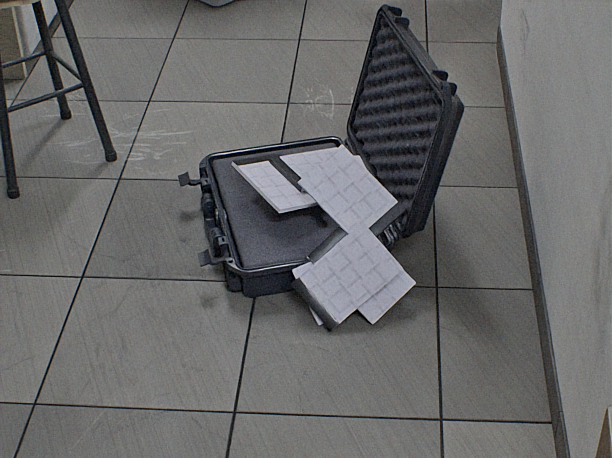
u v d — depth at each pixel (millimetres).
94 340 1896
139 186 2285
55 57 2358
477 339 1880
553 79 1826
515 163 2295
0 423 1738
